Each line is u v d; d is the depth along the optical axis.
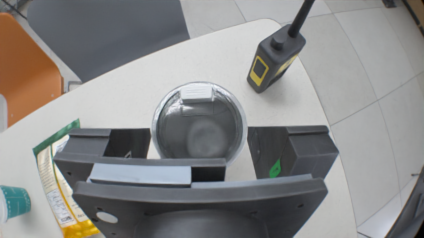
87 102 0.346
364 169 0.966
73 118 0.342
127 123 0.334
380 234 0.853
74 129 0.099
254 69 0.269
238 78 0.340
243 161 0.313
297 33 0.214
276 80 0.318
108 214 0.075
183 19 0.604
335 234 0.274
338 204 0.286
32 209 0.307
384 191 0.919
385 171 0.947
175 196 0.070
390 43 1.125
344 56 1.116
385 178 0.937
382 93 1.051
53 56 1.236
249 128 0.182
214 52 0.351
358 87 1.070
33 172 0.324
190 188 0.073
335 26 1.164
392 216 0.869
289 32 0.219
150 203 0.069
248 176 0.307
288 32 0.221
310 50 1.133
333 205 0.286
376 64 1.095
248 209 0.073
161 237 0.065
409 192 0.885
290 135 0.099
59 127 0.340
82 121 0.340
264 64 0.241
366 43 1.131
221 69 0.344
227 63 0.346
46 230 0.297
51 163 0.279
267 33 0.355
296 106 0.325
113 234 0.089
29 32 1.327
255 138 0.162
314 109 0.322
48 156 0.285
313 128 0.101
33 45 0.543
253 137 0.168
